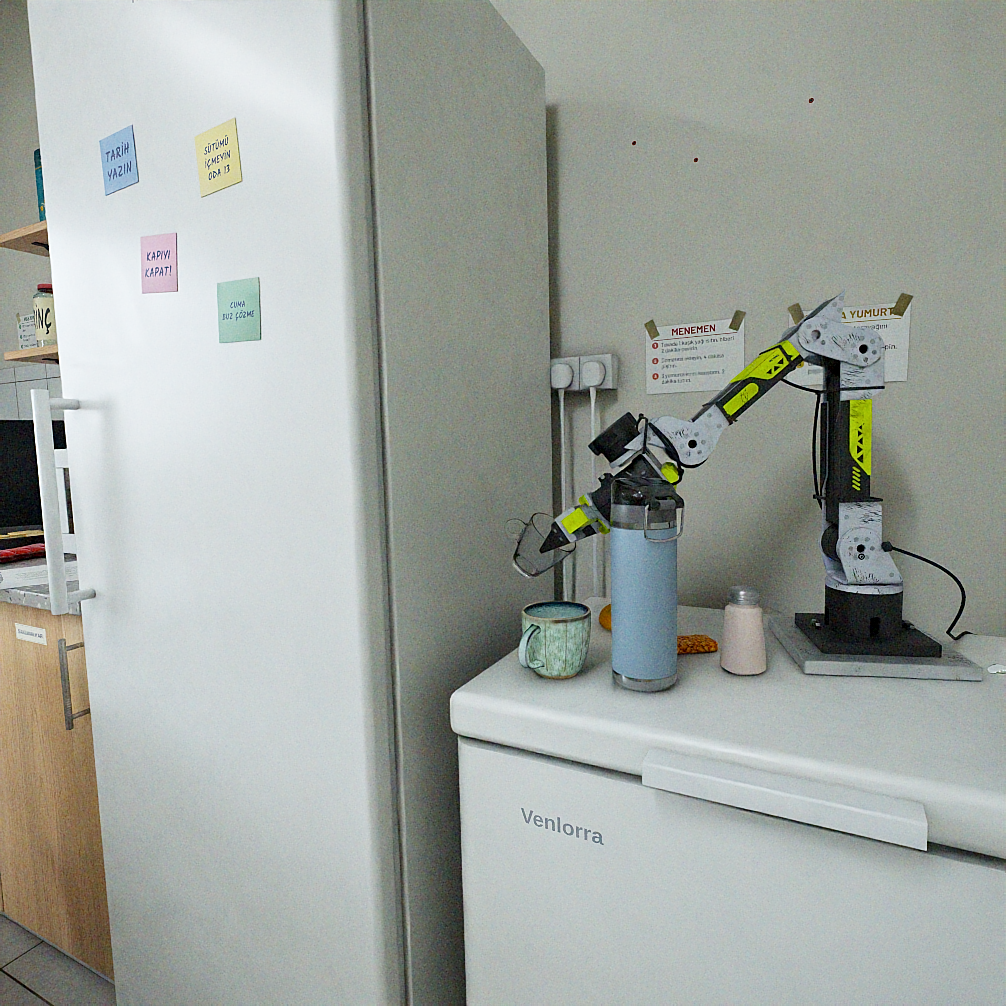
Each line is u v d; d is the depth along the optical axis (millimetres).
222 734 903
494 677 829
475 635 1002
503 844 771
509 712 746
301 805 841
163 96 834
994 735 640
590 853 718
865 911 591
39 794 1306
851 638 846
